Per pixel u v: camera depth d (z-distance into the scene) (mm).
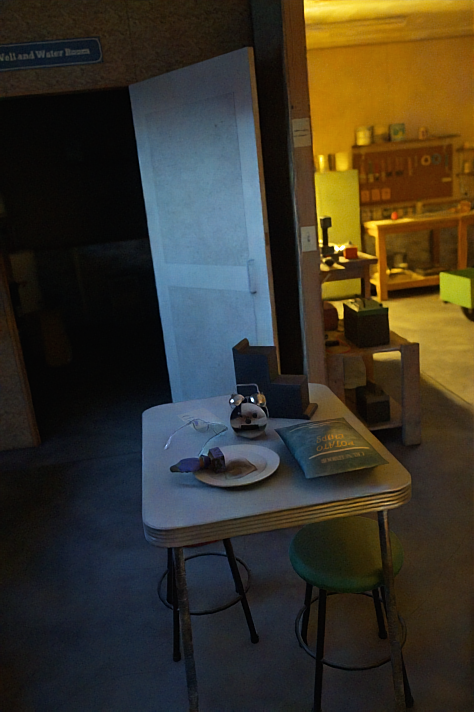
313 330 2956
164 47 3219
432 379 4148
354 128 6897
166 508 1407
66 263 6868
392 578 1511
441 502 2649
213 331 3253
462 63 6855
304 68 2631
